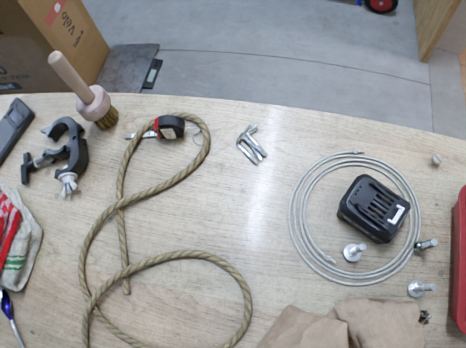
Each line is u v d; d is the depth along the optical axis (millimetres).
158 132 492
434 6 1365
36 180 500
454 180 506
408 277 469
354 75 1582
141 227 483
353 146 516
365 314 421
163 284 464
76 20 1236
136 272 467
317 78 1573
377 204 438
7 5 833
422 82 1584
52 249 472
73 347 436
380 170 503
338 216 482
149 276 466
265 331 451
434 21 1375
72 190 496
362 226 450
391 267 469
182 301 459
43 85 1460
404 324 406
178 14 1685
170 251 476
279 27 1654
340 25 1665
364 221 445
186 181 500
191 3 1707
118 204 470
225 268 462
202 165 507
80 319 447
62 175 468
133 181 500
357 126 524
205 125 509
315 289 465
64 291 457
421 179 505
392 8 1619
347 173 505
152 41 1636
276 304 460
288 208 489
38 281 459
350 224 479
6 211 428
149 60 1563
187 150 512
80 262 458
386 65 1603
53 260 468
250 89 1554
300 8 1693
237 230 484
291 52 1611
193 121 517
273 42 1627
